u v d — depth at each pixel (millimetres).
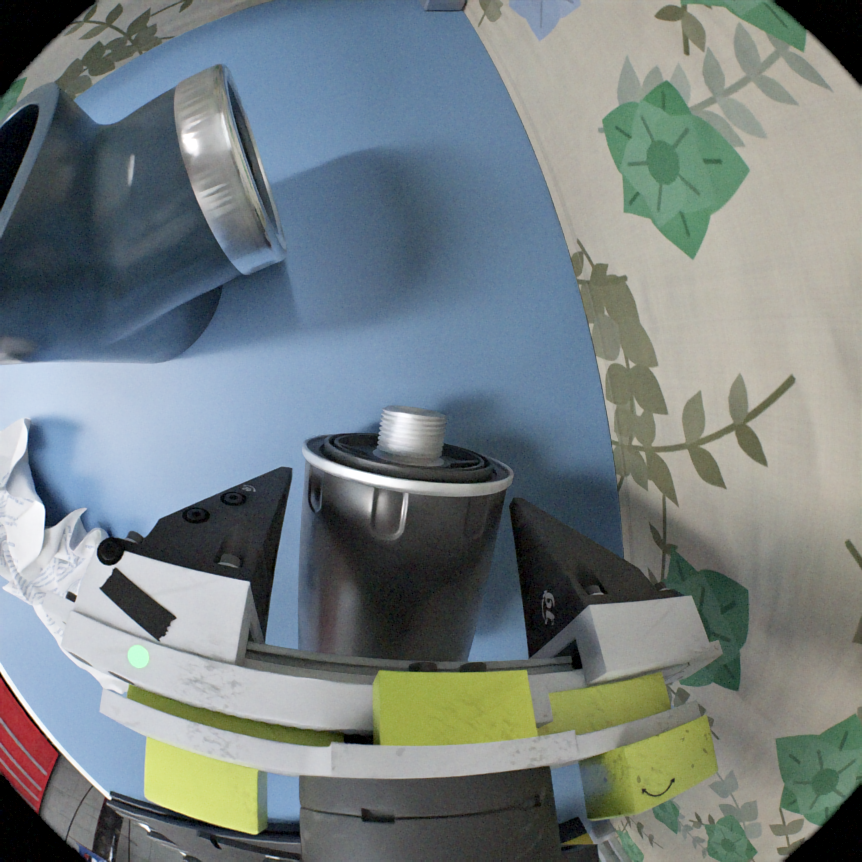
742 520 125
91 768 186
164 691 54
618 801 55
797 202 62
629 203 137
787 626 98
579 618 100
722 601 141
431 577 127
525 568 140
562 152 164
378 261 183
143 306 96
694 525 157
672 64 73
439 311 191
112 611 62
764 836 52
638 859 213
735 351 112
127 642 58
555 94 143
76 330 80
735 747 117
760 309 95
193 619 69
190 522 96
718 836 98
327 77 160
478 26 160
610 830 291
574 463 215
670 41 65
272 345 180
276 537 125
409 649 130
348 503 124
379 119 170
